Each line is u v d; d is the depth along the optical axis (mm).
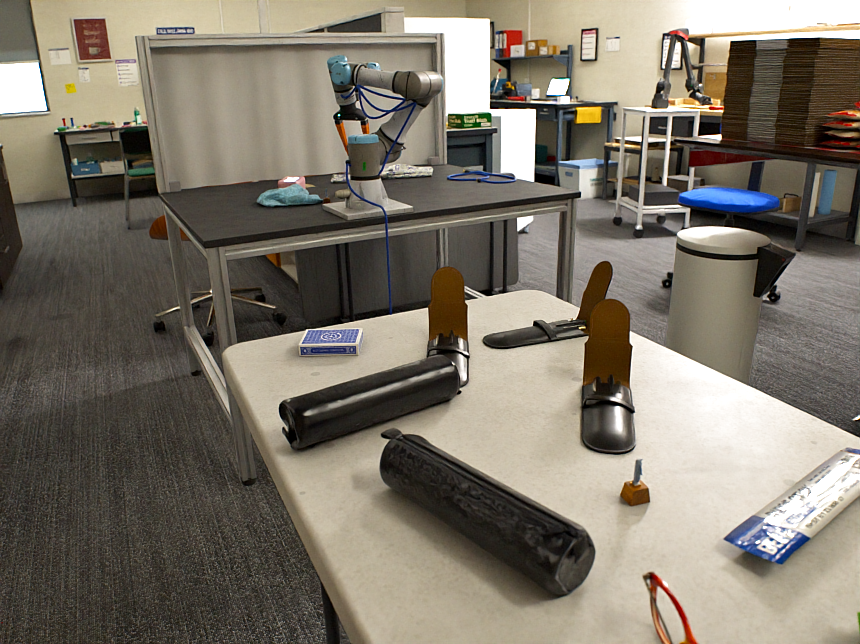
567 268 2285
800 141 1921
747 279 2127
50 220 5992
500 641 482
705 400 828
